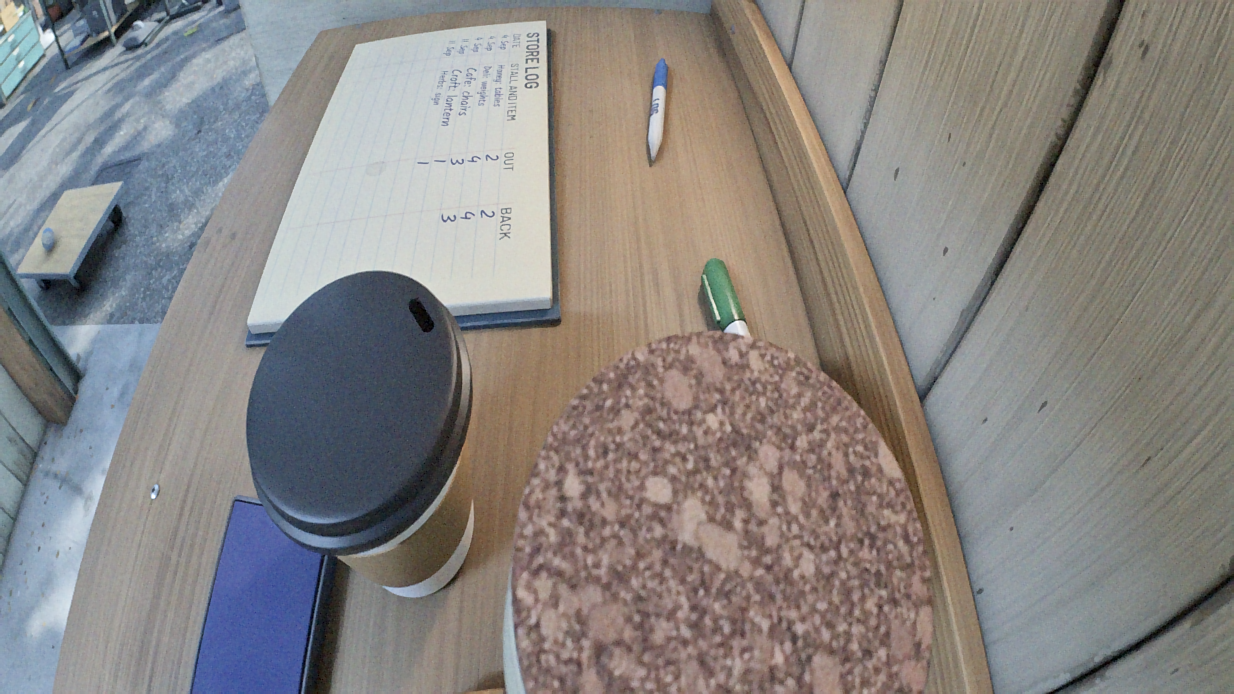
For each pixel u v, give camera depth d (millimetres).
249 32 536
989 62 158
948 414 196
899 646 95
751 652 96
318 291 182
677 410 125
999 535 158
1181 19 69
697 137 412
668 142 406
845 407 127
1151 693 77
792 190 339
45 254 1392
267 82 586
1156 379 90
